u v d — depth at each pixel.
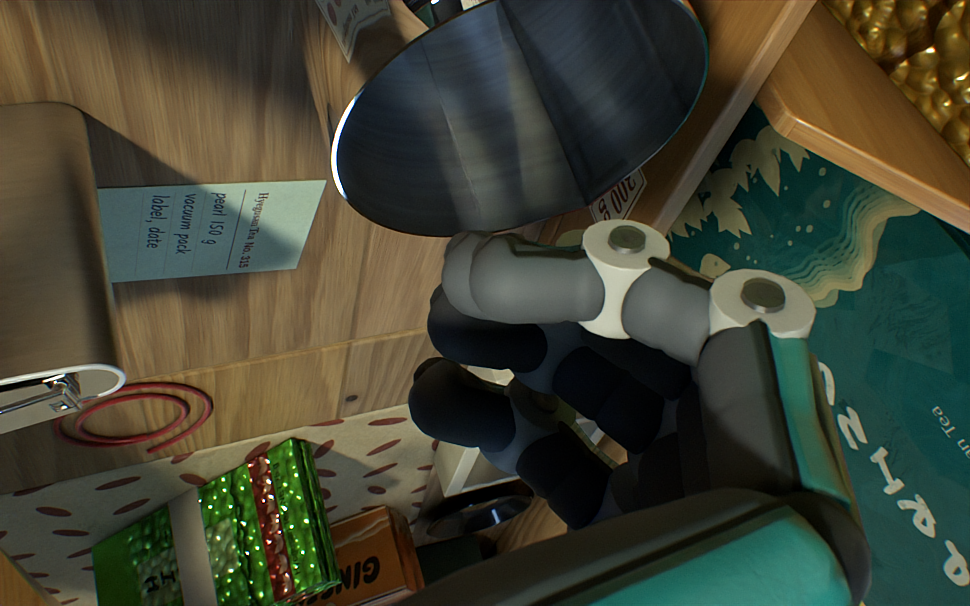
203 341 0.482
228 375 0.523
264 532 0.613
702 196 0.413
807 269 0.374
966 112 0.292
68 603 0.802
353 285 0.477
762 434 0.073
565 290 0.090
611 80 0.262
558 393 0.116
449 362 0.119
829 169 0.346
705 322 0.086
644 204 0.378
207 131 0.348
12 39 0.287
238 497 0.631
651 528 0.061
